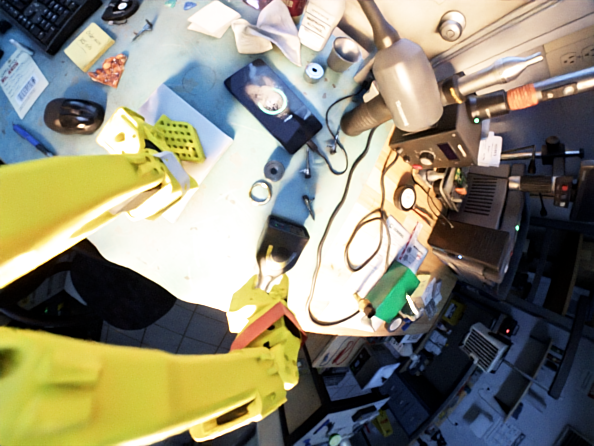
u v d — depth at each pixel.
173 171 0.111
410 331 0.401
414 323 0.403
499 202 0.285
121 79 0.143
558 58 0.128
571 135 0.198
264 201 0.231
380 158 0.307
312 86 0.251
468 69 0.284
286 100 0.229
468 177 0.399
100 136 0.093
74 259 0.277
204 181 0.204
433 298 0.426
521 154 0.230
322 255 0.270
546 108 0.214
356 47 0.231
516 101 0.125
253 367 0.056
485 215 0.303
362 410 0.373
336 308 0.290
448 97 0.159
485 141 0.260
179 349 0.775
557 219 0.406
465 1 0.183
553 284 0.592
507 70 0.089
